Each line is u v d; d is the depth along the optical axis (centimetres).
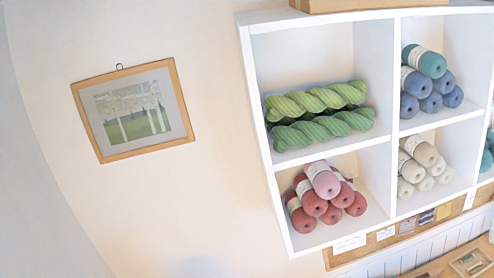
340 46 88.1
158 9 62.4
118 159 69.3
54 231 54.3
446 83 92.5
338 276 134.1
